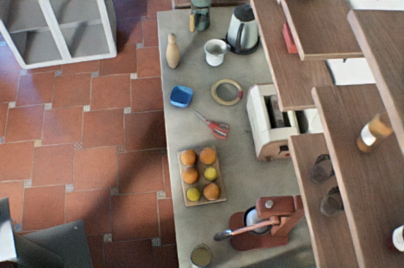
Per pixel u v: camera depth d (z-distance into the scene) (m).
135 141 2.622
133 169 2.523
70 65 2.908
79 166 2.511
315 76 1.265
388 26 0.656
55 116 2.684
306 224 1.488
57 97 2.763
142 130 2.665
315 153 1.127
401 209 0.770
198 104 1.729
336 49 0.974
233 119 1.701
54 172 2.480
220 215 1.491
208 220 1.479
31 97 2.753
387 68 0.607
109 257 2.239
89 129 2.648
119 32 3.091
